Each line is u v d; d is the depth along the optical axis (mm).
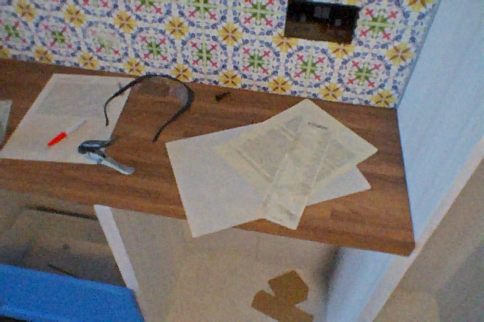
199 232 699
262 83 967
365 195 764
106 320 1270
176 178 781
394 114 935
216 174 791
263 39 881
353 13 797
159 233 1179
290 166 809
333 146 854
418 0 762
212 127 888
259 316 1410
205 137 864
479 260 1210
